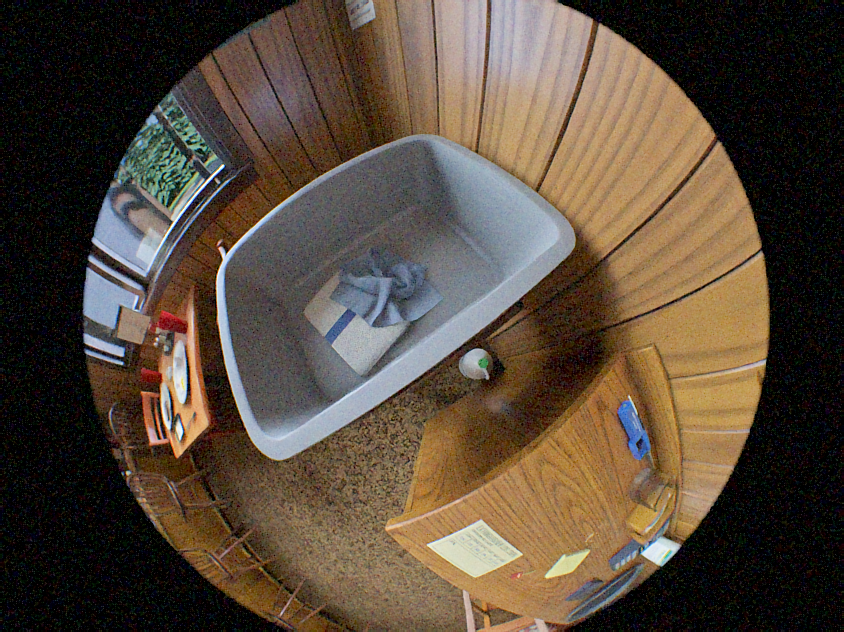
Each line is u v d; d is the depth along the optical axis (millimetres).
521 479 198
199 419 360
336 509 856
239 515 707
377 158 295
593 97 70
